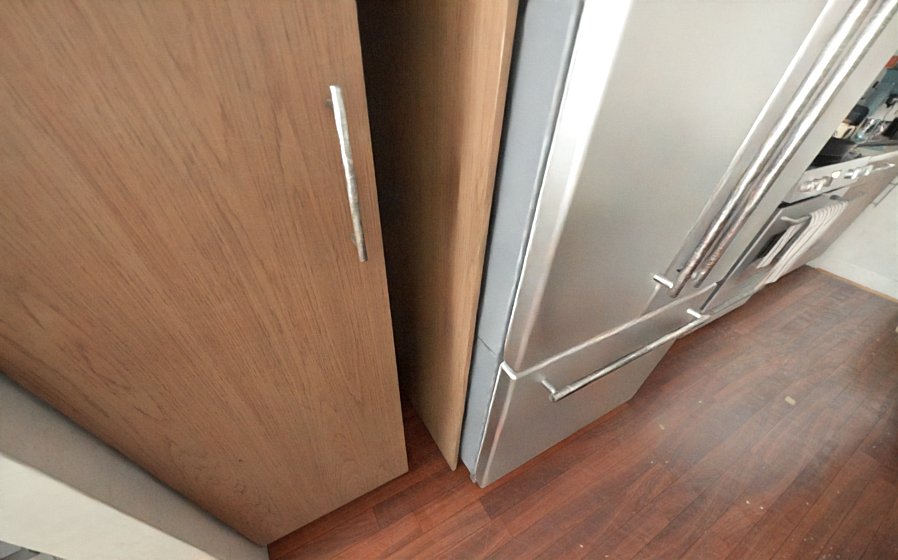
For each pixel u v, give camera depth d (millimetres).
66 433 439
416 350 1110
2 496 376
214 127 328
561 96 382
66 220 316
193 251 386
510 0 356
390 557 1018
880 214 2285
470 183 526
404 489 1171
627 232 535
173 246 373
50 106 269
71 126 281
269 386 573
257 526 844
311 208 423
